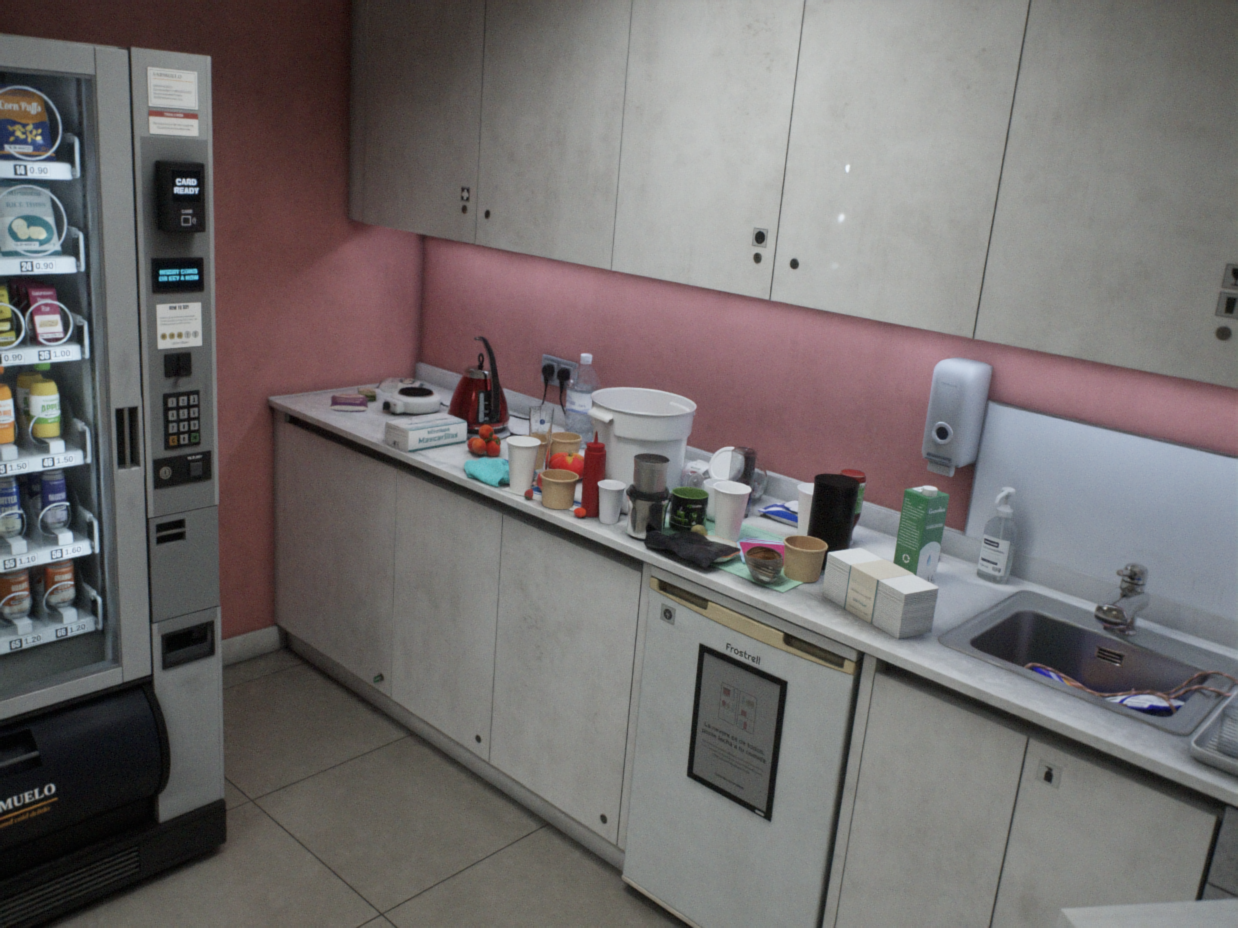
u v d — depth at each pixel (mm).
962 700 2107
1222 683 2097
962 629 2242
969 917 2107
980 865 2075
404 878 2747
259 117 3349
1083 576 2442
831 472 2876
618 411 2681
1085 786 1912
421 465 3075
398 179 3432
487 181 3150
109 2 2960
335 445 3401
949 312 2245
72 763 2356
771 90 2459
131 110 2196
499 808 3061
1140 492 2334
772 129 2472
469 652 3081
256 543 3704
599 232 2879
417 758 3269
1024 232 2117
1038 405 2474
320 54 3446
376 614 3379
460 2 3119
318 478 3497
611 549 2704
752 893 2465
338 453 3395
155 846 2624
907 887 2194
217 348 3430
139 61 2177
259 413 3594
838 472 2861
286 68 3375
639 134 2739
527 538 2839
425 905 2658
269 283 3507
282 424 3602
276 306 3545
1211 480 2236
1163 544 2318
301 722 3411
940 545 2457
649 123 2712
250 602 3743
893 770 2177
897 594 2168
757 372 2992
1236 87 1839
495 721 3044
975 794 2060
